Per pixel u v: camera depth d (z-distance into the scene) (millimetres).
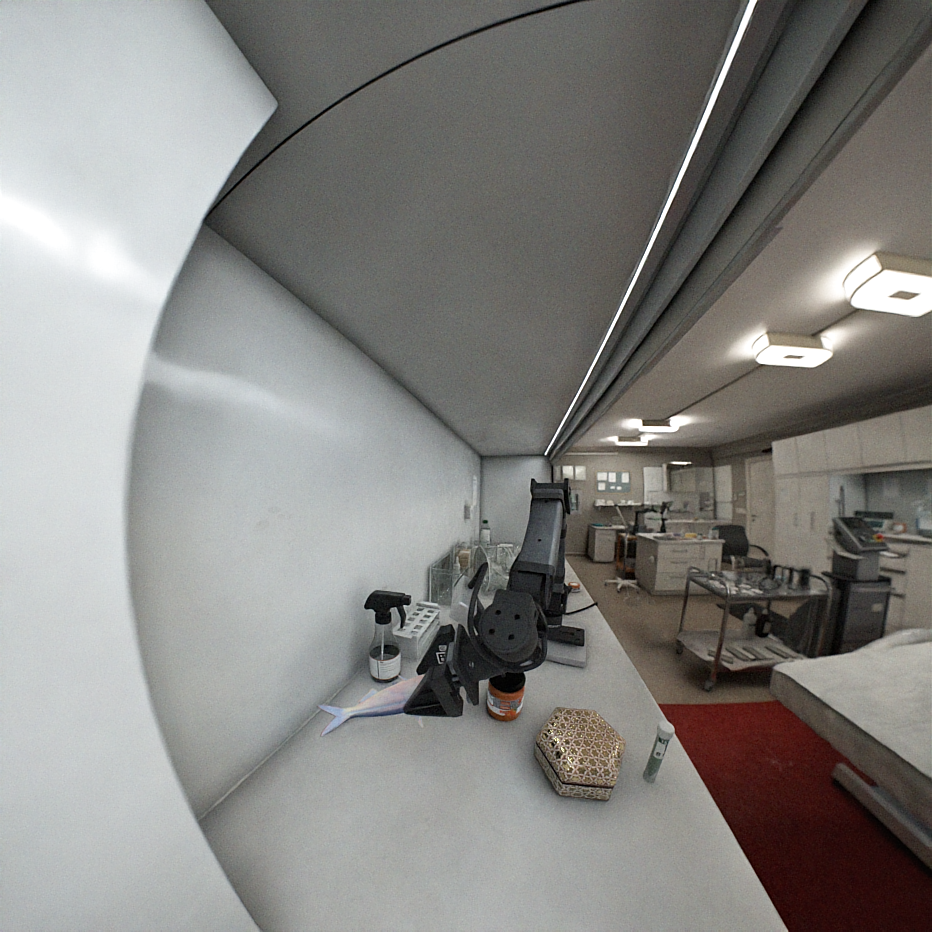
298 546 320
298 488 324
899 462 802
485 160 133
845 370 927
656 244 177
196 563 187
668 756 203
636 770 197
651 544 2739
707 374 1545
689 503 4133
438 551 916
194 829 52
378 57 64
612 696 338
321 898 86
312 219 178
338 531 405
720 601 2097
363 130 107
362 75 73
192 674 163
